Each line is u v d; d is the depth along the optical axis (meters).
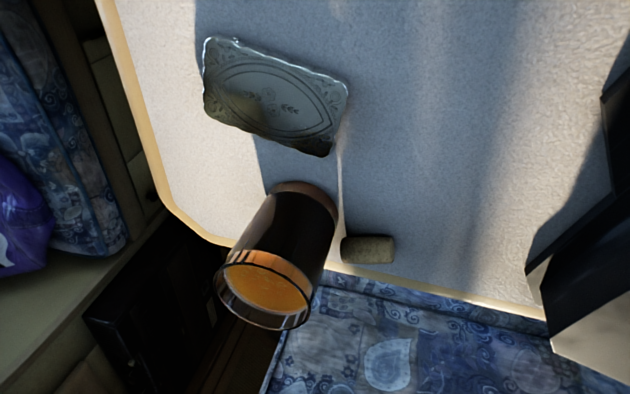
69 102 0.752
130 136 0.960
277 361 0.693
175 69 0.279
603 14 0.195
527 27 0.206
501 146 0.249
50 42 0.703
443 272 0.333
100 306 0.940
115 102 0.892
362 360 0.684
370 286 0.775
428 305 0.763
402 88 0.243
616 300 0.232
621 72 0.208
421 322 0.743
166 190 0.366
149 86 0.295
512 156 0.252
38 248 0.883
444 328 0.731
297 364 0.677
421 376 0.667
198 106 0.294
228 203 0.352
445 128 0.252
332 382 0.652
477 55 0.220
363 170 0.289
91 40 0.800
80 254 0.995
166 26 0.261
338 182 0.303
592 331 0.253
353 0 0.220
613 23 0.197
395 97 0.248
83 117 0.797
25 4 0.653
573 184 0.253
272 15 0.237
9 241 0.864
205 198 0.356
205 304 1.366
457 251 0.314
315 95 0.252
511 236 0.291
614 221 0.250
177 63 0.276
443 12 0.212
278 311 0.290
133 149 0.979
